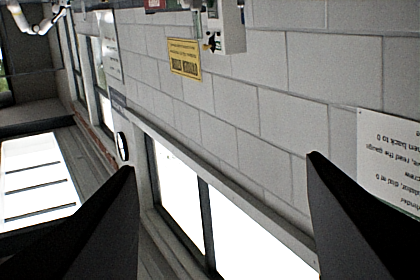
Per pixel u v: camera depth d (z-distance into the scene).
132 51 3.648
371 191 1.299
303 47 1.482
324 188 0.088
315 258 1.566
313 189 0.099
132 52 3.654
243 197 2.051
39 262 0.069
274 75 1.683
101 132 6.418
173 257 3.623
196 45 2.325
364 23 1.207
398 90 1.142
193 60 2.405
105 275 0.083
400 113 1.151
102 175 6.089
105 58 4.723
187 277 3.342
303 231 1.705
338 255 0.083
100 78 48.003
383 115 1.198
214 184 2.343
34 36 11.781
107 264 0.084
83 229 0.078
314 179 0.097
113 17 3.977
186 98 2.645
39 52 11.913
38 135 8.470
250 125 1.946
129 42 3.675
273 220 1.817
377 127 1.227
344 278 0.080
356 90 1.286
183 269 3.455
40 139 8.501
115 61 4.276
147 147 4.236
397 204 1.212
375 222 0.071
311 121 1.519
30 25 5.062
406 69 1.106
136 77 3.679
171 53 2.720
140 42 3.355
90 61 6.518
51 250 0.072
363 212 0.074
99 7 4.570
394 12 1.106
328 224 0.088
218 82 2.174
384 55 1.167
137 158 4.275
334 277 0.087
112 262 0.087
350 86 1.306
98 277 0.079
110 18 4.117
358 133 1.303
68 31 8.597
